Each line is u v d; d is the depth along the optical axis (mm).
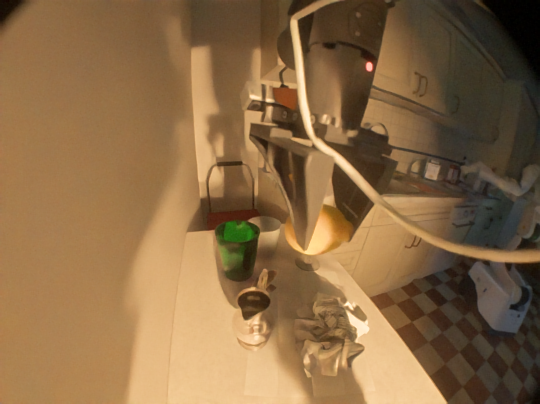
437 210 982
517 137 864
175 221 419
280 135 141
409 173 1472
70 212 94
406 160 1396
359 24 80
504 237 1683
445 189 1098
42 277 67
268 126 152
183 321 297
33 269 62
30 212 62
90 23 75
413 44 640
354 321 271
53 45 53
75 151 96
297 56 110
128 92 168
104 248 132
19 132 50
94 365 91
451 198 905
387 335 262
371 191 101
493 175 809
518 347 653
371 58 102
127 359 134
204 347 259
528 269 1377
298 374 224
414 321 1147
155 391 168
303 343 231
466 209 1084
